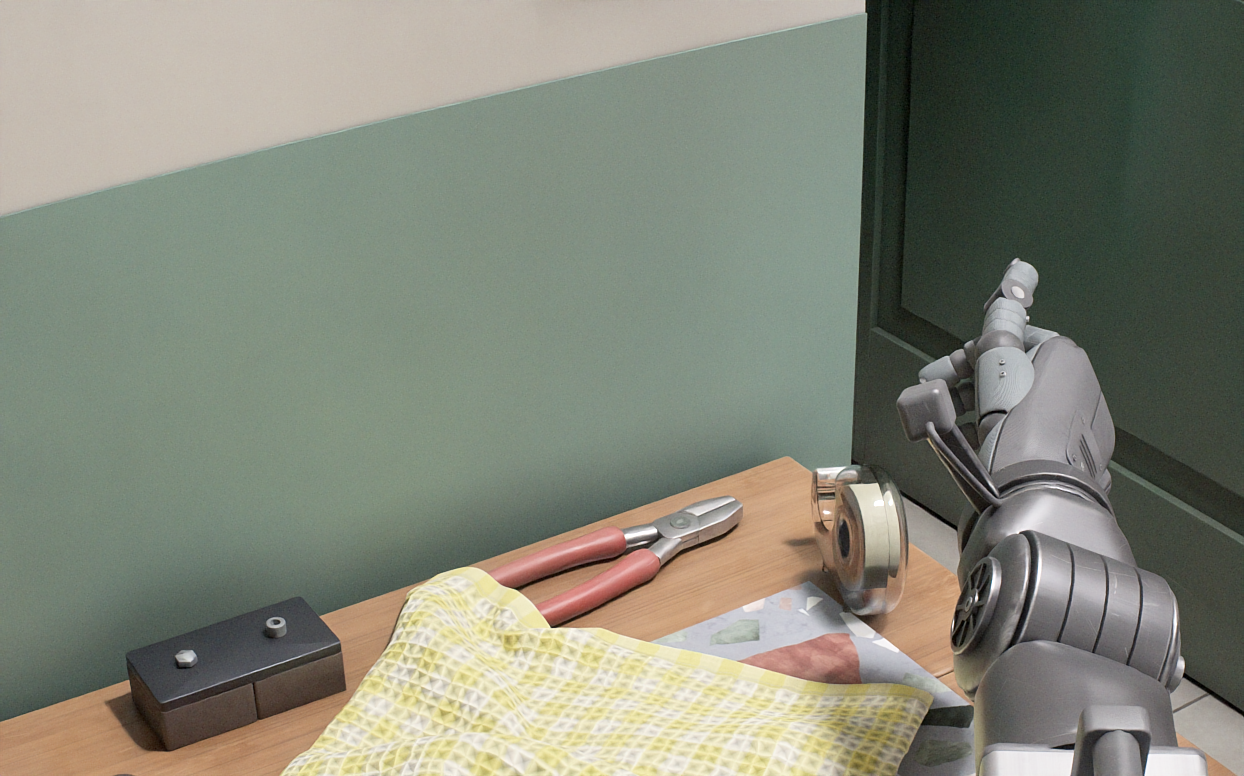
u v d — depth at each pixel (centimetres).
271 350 104.6
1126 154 229.6
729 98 114.3
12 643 102.7
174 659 102.2
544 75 107.4
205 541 106.9
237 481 106.6
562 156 109.8
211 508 106.3
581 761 93.4
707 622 110.1
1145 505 242.1
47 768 99.0
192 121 97.3
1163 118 223.1
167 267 99.5
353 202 103.9
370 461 110.8
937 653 107.4
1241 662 235.0
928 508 279.7
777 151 117.7
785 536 117.6
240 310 102.7
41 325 96.8
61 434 99.7
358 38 100.5
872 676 105.6
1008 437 86.5
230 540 107.8
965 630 76.7
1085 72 231.2
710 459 124.3
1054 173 240.4
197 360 102.5
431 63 103.4
